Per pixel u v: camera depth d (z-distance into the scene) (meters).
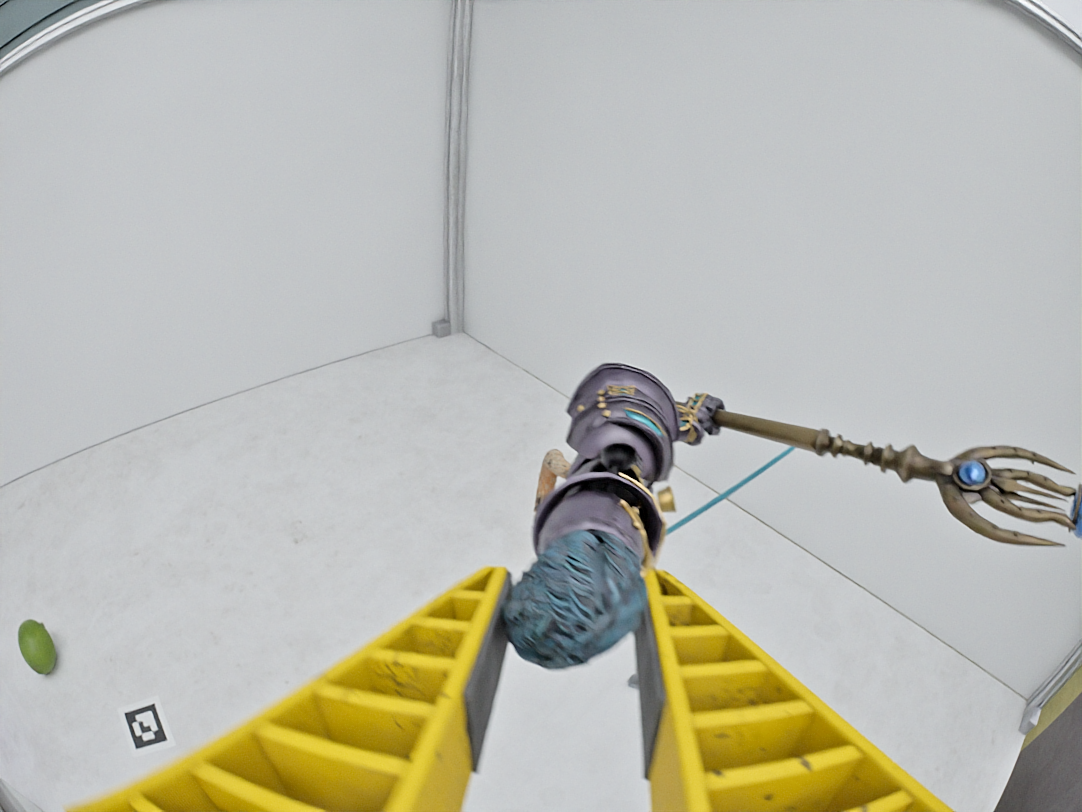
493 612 0.083
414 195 0.886
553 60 0.646
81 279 0.537
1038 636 0.281
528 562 0.559
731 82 0.464
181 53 0.485
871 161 0.379
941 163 0.317
